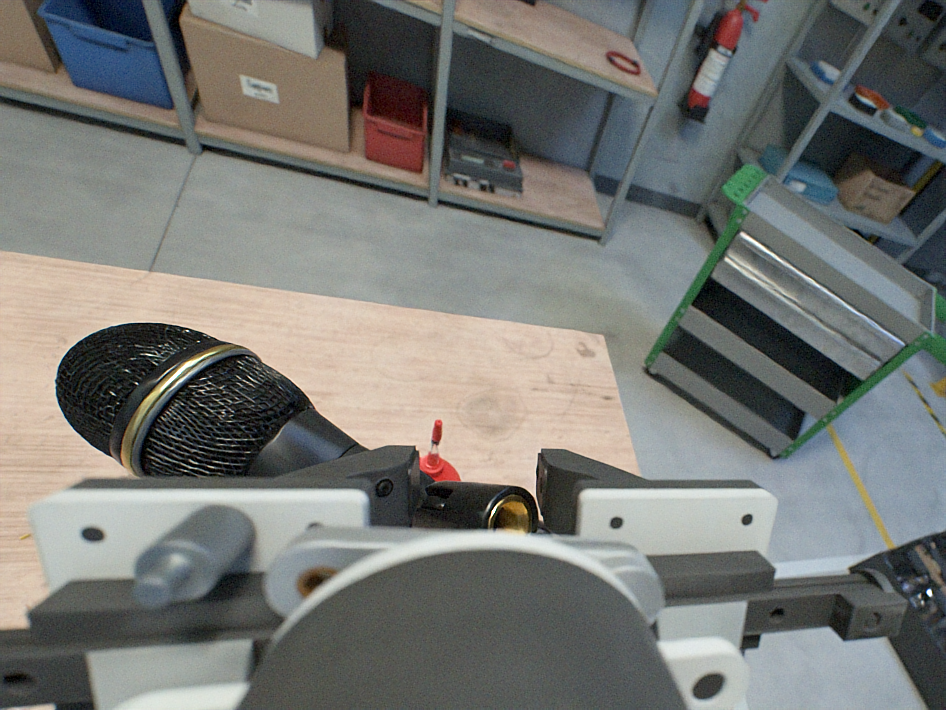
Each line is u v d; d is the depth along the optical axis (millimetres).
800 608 102
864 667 1643
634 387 1962
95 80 1568
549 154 2479
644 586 75
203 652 70
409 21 1933
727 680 79
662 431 1887
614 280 2313
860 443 2360
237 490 79
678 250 2704
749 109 2502
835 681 1569
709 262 1570
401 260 1849
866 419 2498
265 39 1595
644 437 1833
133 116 1613
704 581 95
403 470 133
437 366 598
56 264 486
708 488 104
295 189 1838
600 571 68
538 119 2331
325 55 1687
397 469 130
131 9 1700
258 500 76
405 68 2057
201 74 1609
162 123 1645
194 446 144
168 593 61
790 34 2254
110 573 74
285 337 540
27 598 348
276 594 64
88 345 141
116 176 1566
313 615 54
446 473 428
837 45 2300
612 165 2597
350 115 2009
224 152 1801
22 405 411
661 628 86
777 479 1990
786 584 104
